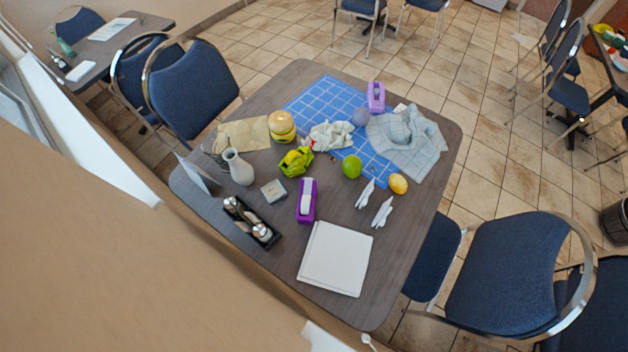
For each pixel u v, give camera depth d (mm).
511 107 1831
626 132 1198
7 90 541
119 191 372
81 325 87
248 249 540
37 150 209
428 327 1054
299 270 508
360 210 589
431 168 649
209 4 2328
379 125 719
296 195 609
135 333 113
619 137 1711
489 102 1849
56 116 627
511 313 426
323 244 535
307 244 548
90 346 81
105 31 1167
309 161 632
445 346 1004
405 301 1123
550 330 345
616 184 1444
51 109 649
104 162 526
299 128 714
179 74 789
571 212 1336
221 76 961
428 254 796
